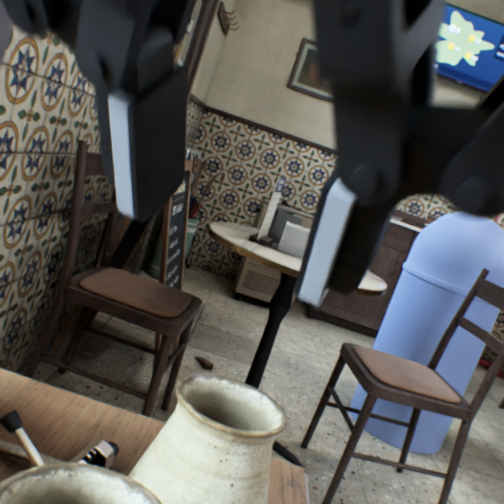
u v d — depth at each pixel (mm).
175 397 2221
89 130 1920
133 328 2787
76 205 1629
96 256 2580
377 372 1822
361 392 2592
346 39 82
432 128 100
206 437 270
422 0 96
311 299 134
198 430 271
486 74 4115
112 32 108
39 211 1716
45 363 2130
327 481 1979
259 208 4068
